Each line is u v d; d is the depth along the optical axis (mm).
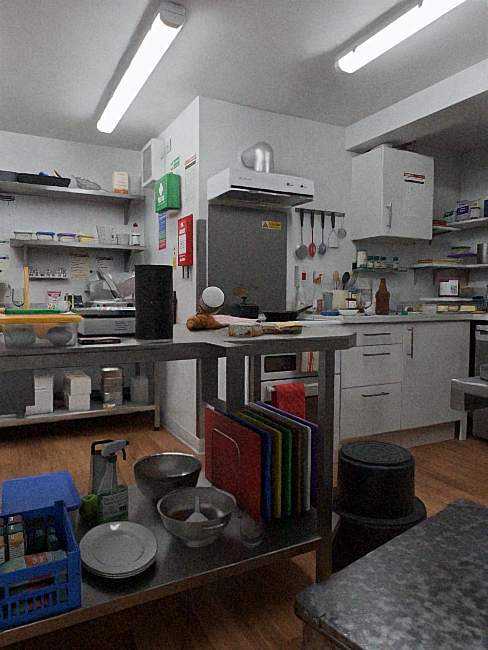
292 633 1402
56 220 3670
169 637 1384
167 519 1394
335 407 2720
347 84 2688
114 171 3641
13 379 1111
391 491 1687
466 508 1471
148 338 1195
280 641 1370
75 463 2816
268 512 1542
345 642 917
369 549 1658
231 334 1380
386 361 2910
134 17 2048
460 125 3324
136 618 1465
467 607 1002
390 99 2890
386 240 3461
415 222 3315
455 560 1180
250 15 2031
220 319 1939
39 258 3629
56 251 3683
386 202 3177
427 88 2724
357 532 1677
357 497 1723
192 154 2956
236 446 1649
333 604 1010
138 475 1688
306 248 3232
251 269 3076
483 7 1969
